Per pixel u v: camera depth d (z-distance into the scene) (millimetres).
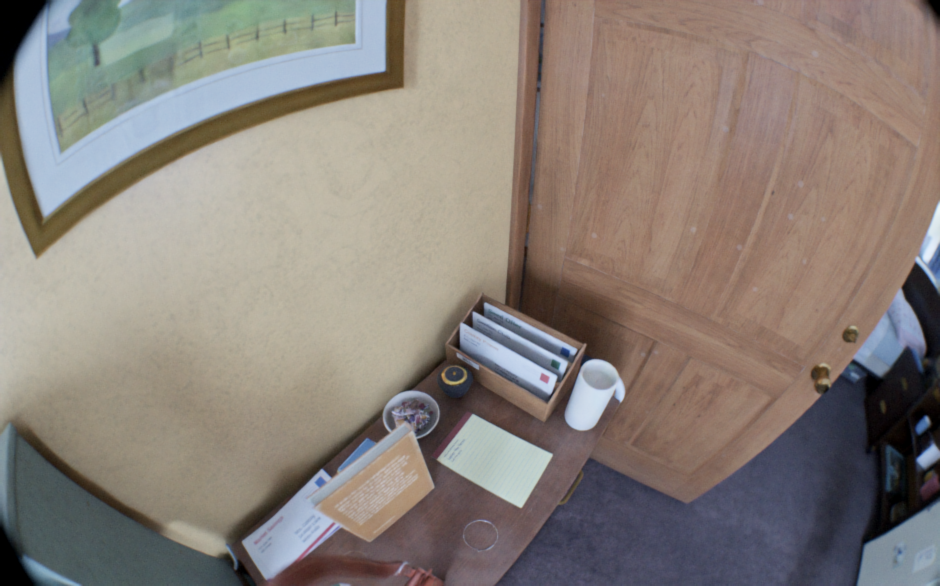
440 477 584
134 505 239
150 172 193
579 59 574
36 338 106
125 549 151
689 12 379
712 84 447
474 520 521
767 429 739
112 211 175
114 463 214
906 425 797
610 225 770
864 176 315
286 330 443
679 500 1178
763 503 1067
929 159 160
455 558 463
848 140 309
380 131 431
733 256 611
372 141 429
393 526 502
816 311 517
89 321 177
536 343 754
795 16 244
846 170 342
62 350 143
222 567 358
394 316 640
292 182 359
